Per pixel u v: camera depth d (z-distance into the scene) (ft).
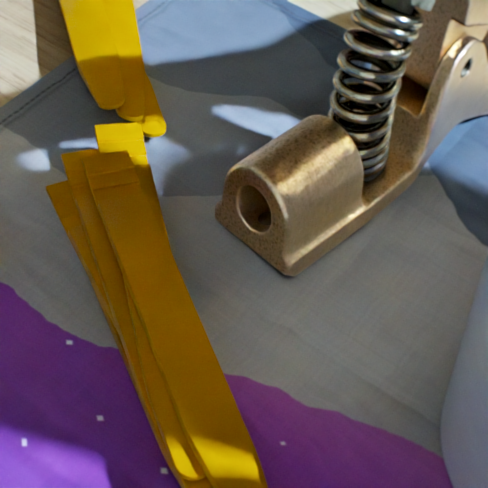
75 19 1.405
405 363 1.103
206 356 1.018
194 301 1.144
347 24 1.493
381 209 1.238
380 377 1.090
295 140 1.165
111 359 1.088
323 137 1.171
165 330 1.036
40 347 1.094
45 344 1.096
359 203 1.210
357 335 1.124
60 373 1.073
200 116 1.344
